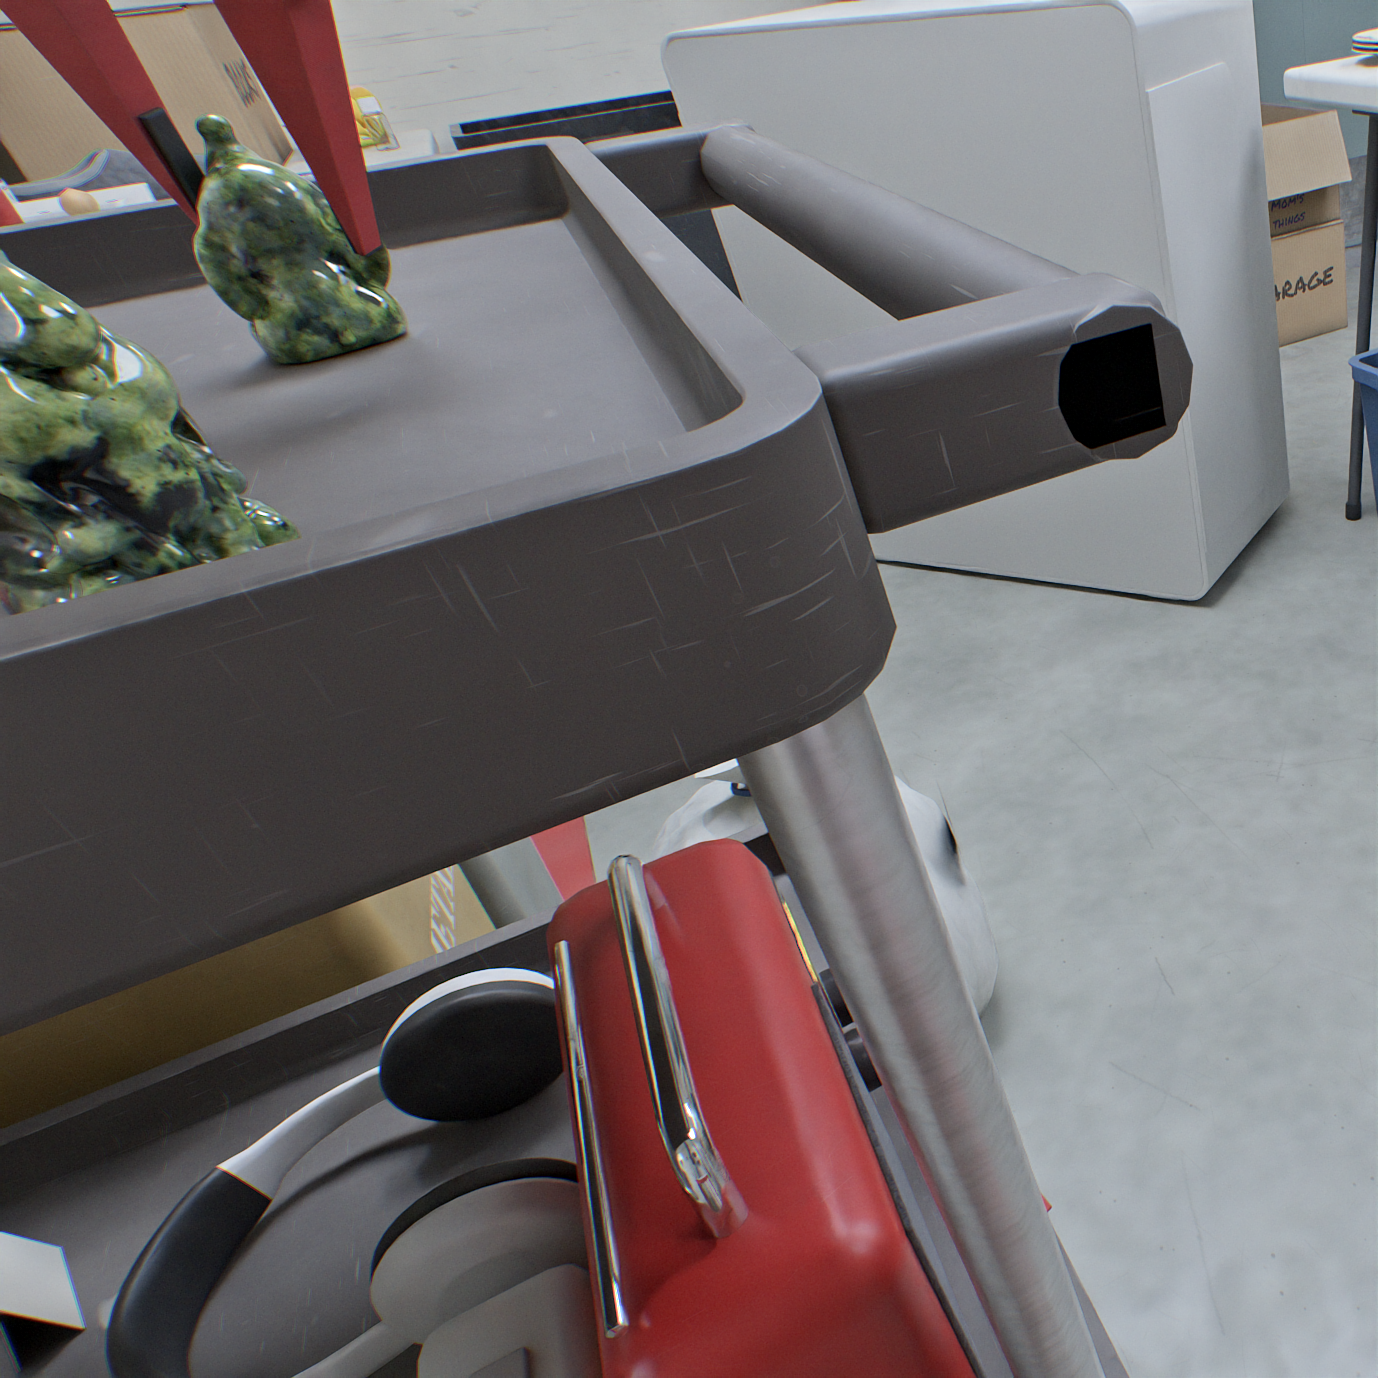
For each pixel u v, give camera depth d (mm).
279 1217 528
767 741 183
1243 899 1356
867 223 299
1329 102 1672
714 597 167
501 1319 406
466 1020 528
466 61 2253
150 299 423
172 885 148
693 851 471
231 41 1982
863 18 1554
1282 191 2724
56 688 132
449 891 810
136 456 184
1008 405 204
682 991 406
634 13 2354
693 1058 381
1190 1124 1114
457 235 471
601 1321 317
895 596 2059
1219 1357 934
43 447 174
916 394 195
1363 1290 967
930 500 205
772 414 168
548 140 471
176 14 1712
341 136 300
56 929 143
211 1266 499
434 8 2194
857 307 1839
